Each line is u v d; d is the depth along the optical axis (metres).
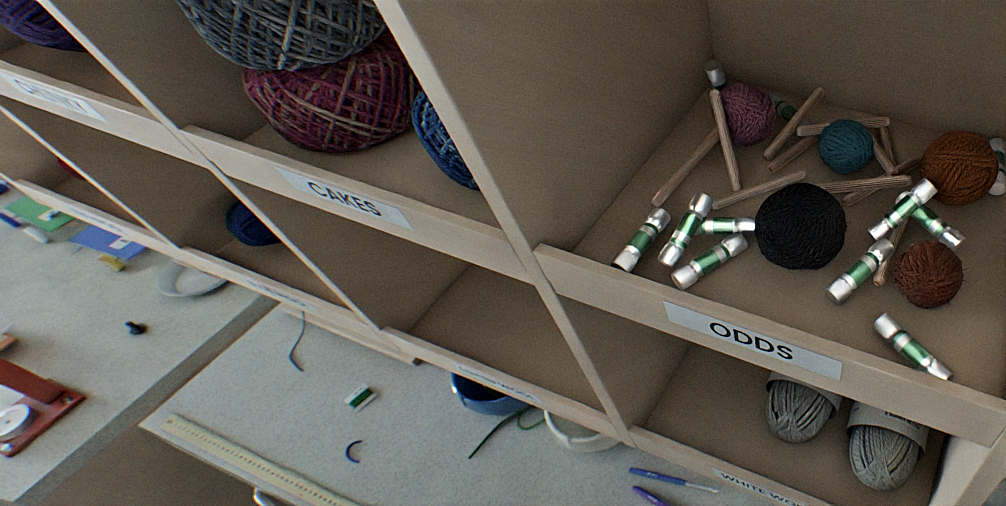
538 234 0.358
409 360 1.046
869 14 0.437
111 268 1.228
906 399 0.322
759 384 0.631
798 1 0.450
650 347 0.559
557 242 0.378
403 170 0.443
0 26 0.524
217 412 0.996
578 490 0.928
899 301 0.375
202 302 1.185
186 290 1.199
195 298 1.191
